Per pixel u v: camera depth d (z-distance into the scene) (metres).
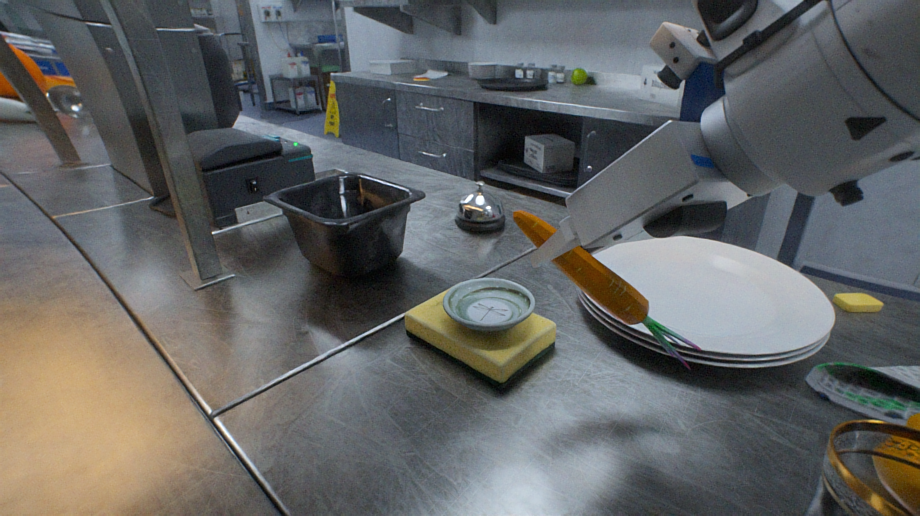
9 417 0.447
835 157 0.221
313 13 7.111
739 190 0.297
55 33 1.009
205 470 0.383
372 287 0.640
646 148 0.273
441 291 0.628
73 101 1.706
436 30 3.048
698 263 0.641
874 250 2.161
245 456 0.396
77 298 0.623
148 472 0.383
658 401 0.447
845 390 0.454
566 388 0.463
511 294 0.533
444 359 0.504
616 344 0.524
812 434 0.410
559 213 0.871
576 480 0.372
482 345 0.473
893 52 0.195
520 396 0.454
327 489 0.368
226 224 0.823
